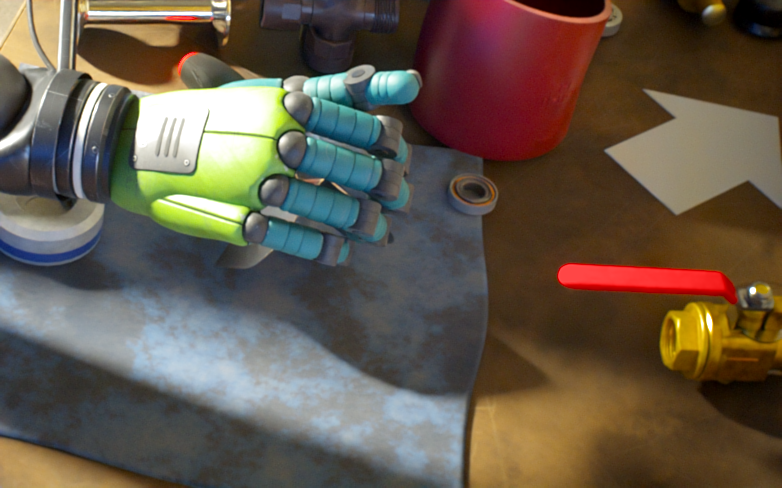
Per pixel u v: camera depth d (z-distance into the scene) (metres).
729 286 1.029
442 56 1.181
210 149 0.895
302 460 0.996
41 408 1.000
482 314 1.095
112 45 1.247
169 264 1.096
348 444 1.008
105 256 1.095
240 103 0.899
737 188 1.214
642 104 1.269
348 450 1.005
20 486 0.961
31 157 0.918
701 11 1.327
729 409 1.062
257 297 1.085
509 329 1.091
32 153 0.917
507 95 1.169
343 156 0.888
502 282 1.120
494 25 1.152
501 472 1.007
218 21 1.233
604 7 1.189
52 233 1.067
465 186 1.173
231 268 1.100
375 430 1.018
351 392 1.037
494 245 1.144
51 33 1.249
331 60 1.244
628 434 1.039
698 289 1.020
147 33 1.261
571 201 1.184
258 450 0.998
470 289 1.109
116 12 1.226
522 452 1.020
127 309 1.065
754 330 1.045
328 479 0.987
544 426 1.036
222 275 1.095
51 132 0.914
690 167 1.222
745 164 1.232
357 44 1.280
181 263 1.098
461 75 1.174
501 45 1.154
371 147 0.902
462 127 1.192
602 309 1.113
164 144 0.908
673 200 1.195
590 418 1.045
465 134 1.194
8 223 1.070
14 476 0.965
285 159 0.883
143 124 0.920
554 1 1.241
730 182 1.215
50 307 1.058
